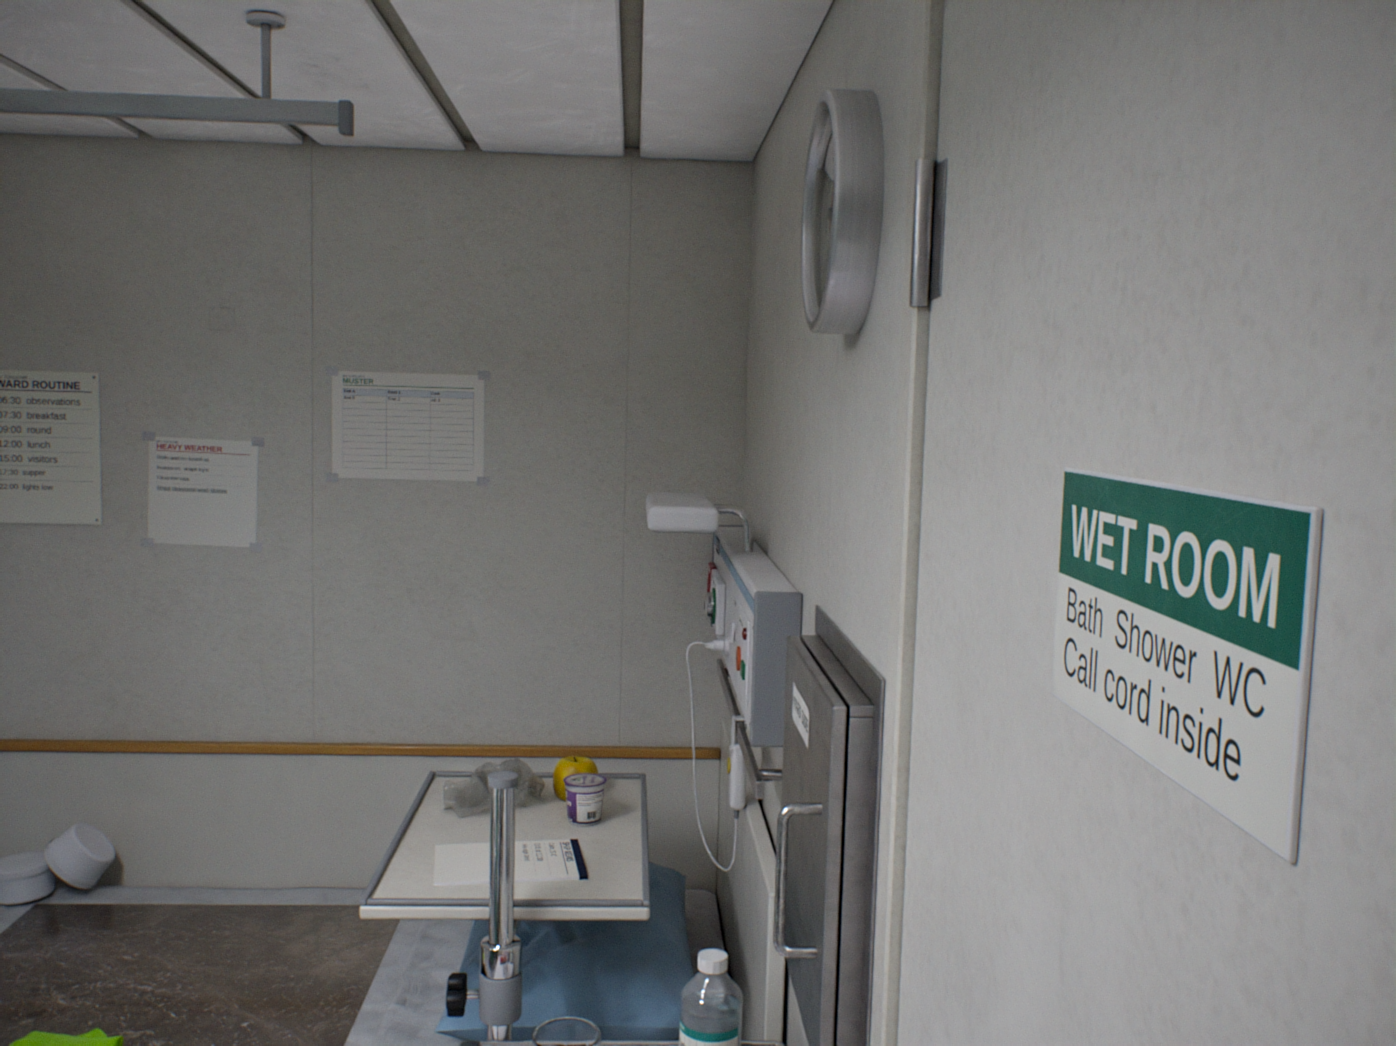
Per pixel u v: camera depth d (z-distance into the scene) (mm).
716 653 2559
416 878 1729
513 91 1942
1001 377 769
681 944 2021
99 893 2432
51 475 2448
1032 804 693
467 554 2511
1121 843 568
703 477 2522
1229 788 460
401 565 2506
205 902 2404
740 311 2493
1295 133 431
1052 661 665
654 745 2571
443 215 2443
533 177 2445
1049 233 686
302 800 2519
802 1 1467
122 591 2480
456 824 1950
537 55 1732
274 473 2474
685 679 2560
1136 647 547
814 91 1625
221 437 2461
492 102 2020
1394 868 366
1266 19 452
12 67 1905
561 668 2544
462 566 2513
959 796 845
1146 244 555
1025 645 711
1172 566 513
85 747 2477
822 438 1490
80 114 1576
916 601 986
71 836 2387
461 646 2528
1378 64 383
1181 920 505
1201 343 499
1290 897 423
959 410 867
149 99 1574
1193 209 508
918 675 971
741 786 1997
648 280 2477
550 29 1608
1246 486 460
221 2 1533
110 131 2338
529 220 2453
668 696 2562
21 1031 1908
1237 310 469
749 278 2487
